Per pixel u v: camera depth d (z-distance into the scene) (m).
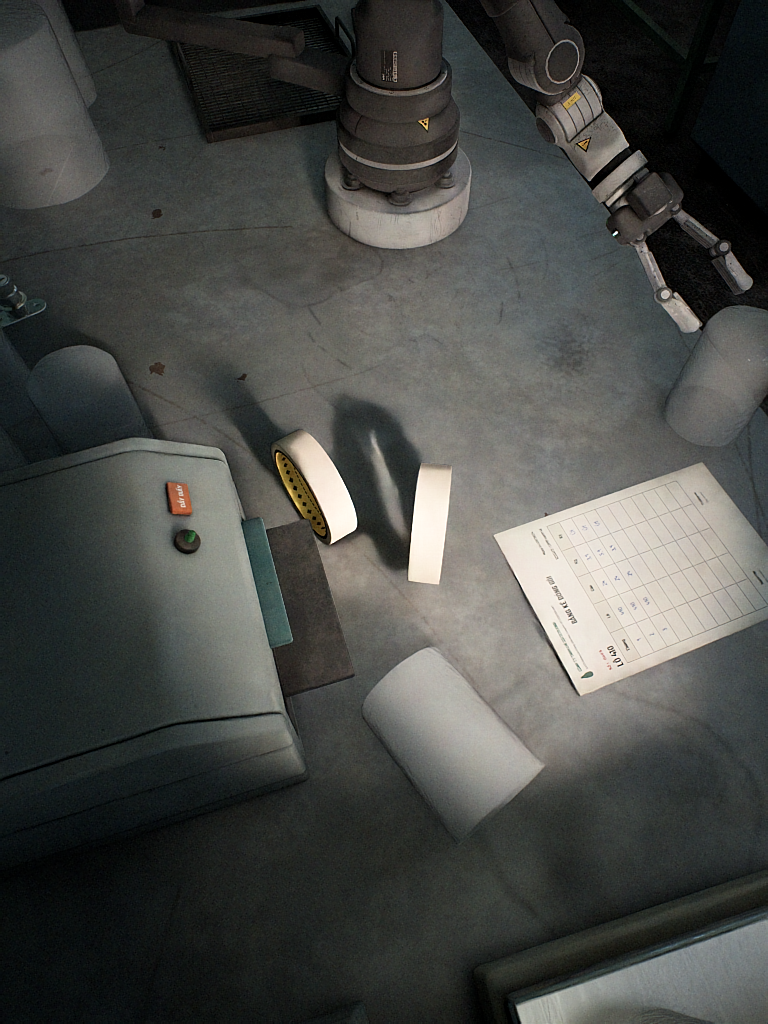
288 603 0.468
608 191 0.553
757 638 0.541
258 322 0.725
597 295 0.748
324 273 0.766
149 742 0.335
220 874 0.454
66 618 0.371
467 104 0.951
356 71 0.700
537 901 0.446
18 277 0.762
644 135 2.339
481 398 0.671
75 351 0.703
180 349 0.705
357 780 0.485
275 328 0.721
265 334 0.716
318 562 0.484
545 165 0.876
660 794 0.480
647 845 0.463
